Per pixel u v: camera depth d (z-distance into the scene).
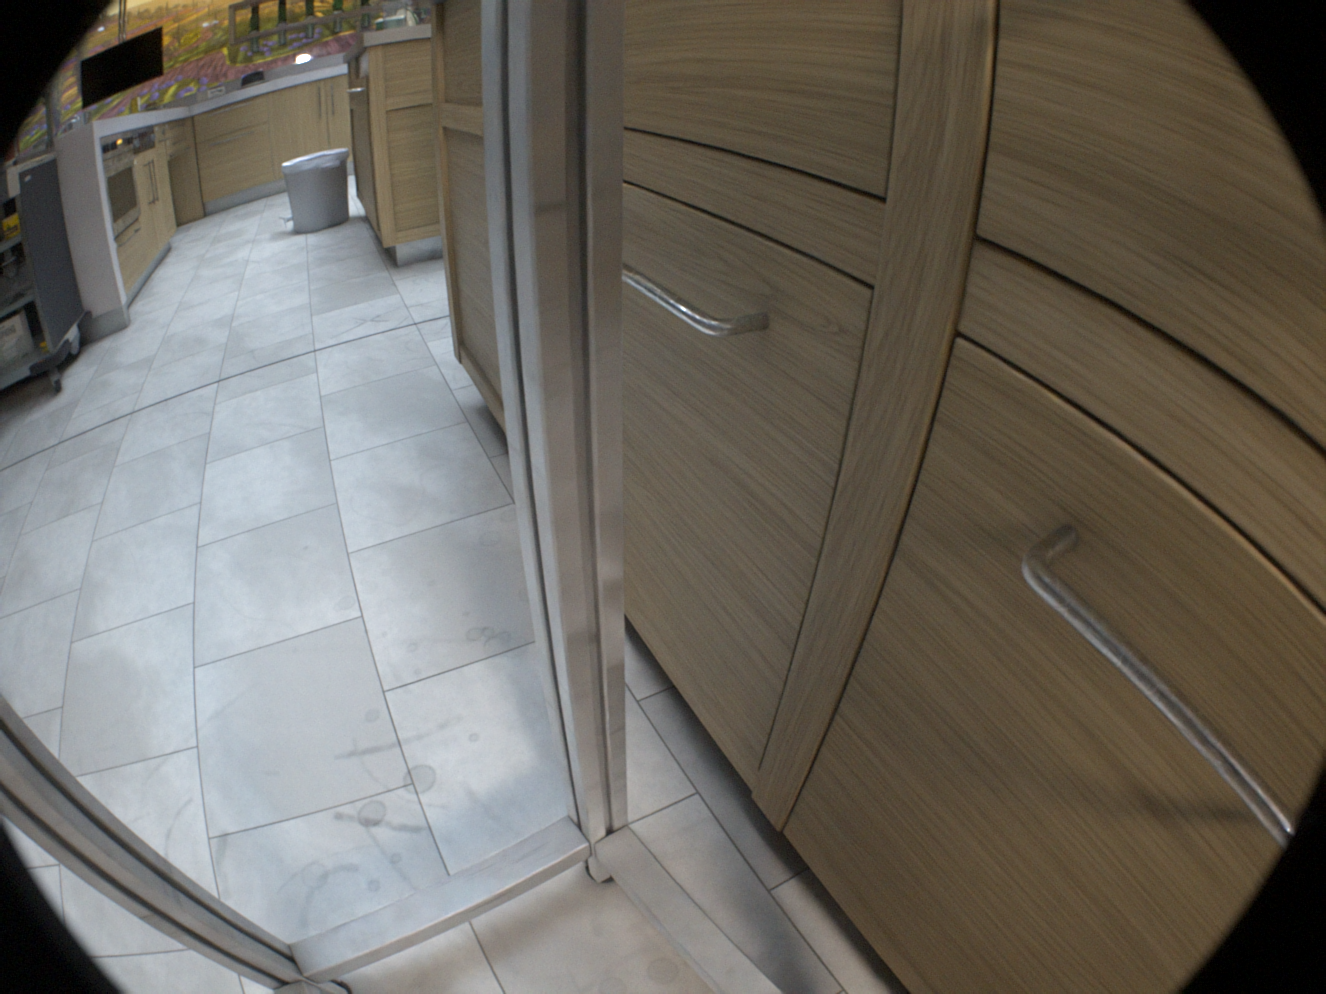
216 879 0.543
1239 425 0.153
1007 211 0.219
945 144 0.231
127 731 0.678
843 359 0.341
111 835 0.233
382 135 1.832
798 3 0.267
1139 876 0.208
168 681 0.764
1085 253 0.193
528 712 0.797
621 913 0.588
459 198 1.046
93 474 1.174
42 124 2.568
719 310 0.434
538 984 0.515
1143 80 0.138
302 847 0.607
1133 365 0.191
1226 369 0.152
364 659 0.845
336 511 1.097
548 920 0.577
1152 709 0.205
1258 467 0.148
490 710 0.795
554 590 0.332
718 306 0.433
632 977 0.528
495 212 0.238
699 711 0.675
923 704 0.351
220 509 1.090
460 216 1.069
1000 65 0.190
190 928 0.272
